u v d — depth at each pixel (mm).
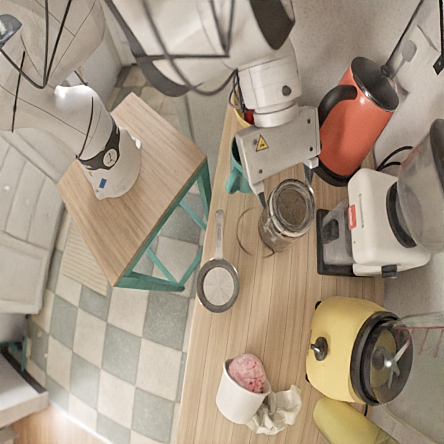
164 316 1207
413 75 282
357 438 175
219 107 679
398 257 212
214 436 303
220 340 360
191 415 316
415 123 313
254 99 240
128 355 1128
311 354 314
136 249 449
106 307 1215
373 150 497
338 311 289
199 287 358
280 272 394
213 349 355
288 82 217
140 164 512
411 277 304
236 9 119
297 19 365
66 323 1167
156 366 1114
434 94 242
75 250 1321
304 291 381
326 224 342
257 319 370
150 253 1186
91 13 189
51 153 1137
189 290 1253
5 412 559
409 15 233
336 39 371
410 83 301
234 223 424
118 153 412
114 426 972
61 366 1068
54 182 1215
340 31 350
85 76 1301
